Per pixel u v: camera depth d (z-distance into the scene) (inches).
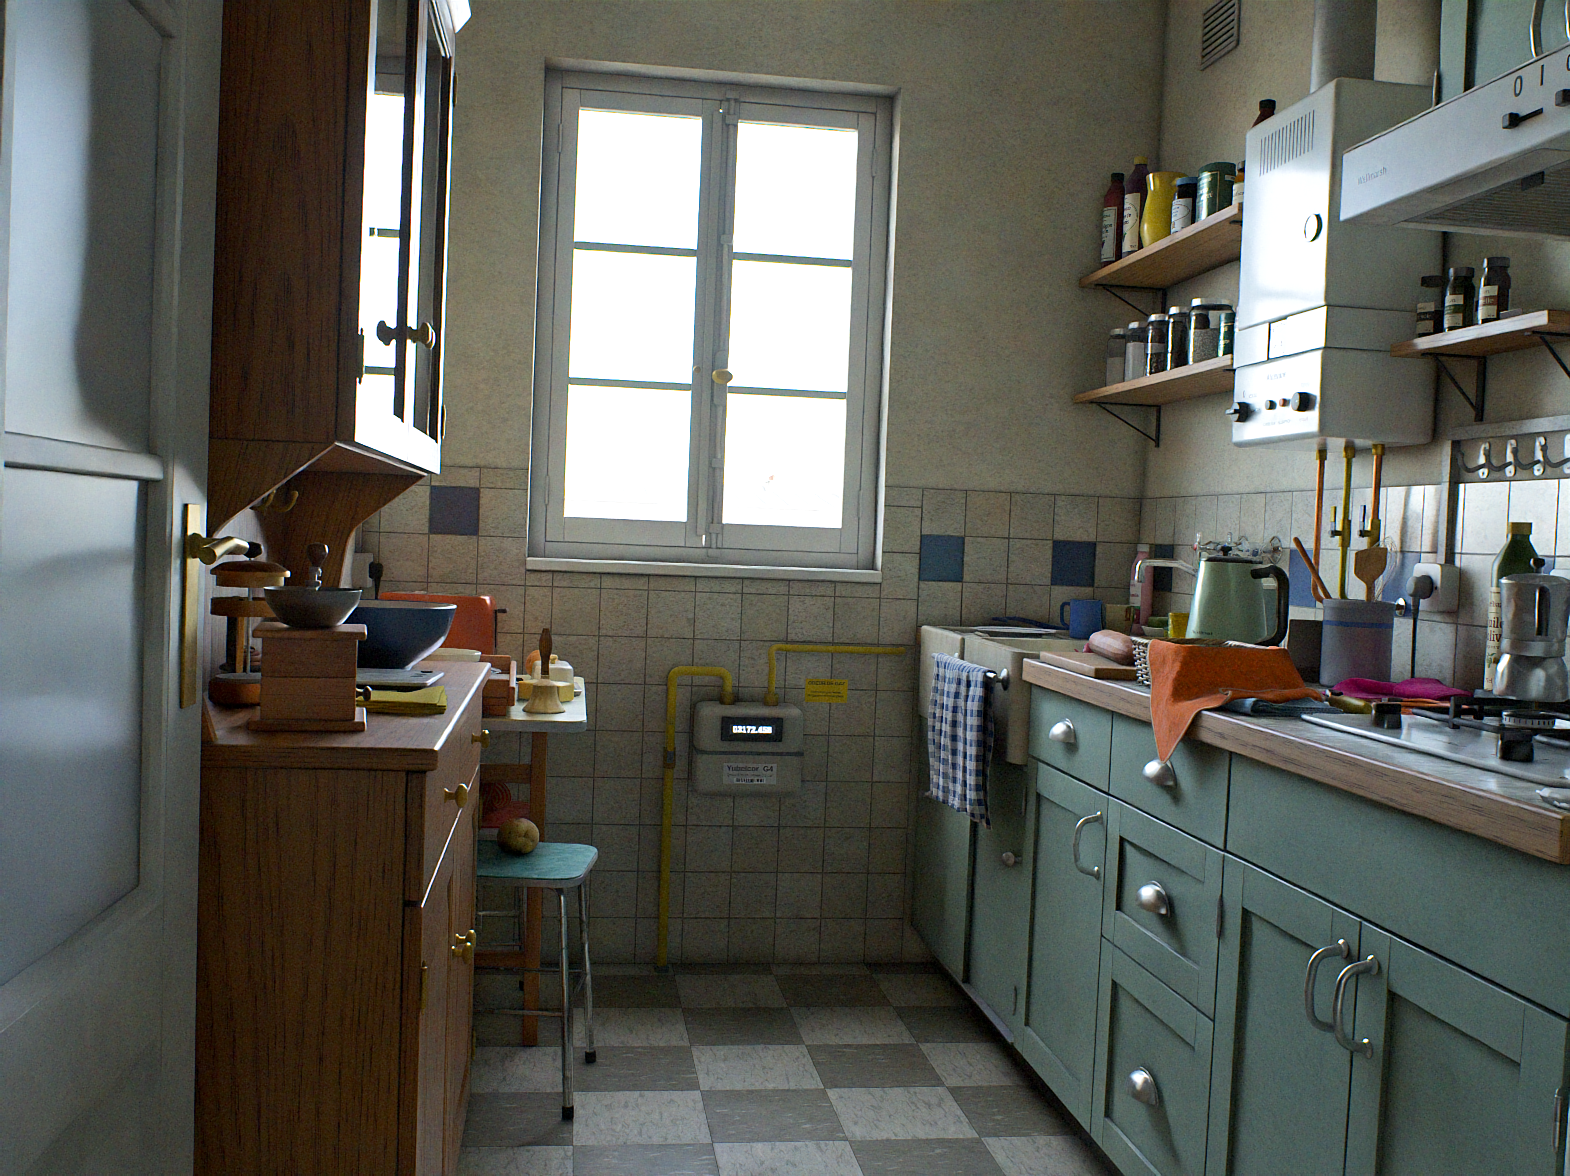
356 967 61.00
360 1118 61.30
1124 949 91.92
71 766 45.05
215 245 58.91
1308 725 75.17
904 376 146.12
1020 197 147.02
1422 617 99.35
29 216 40.28
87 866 46.71
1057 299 148.04
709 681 144.35
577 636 142.29
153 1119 52.64
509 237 139.97
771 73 142.87
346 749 60.20
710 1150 101.30
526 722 104.02
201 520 55.72
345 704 64.84
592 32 140.22
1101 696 95.40
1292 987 71.16
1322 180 97.98
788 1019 129.72
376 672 83.25
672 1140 102.71
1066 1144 104.68
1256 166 107.81
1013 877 117.20
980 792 114.56
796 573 144.44
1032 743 111.69
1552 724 72.69
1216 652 84.98
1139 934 89.63
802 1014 131.24
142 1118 52.17
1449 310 90.49
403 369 76.91
